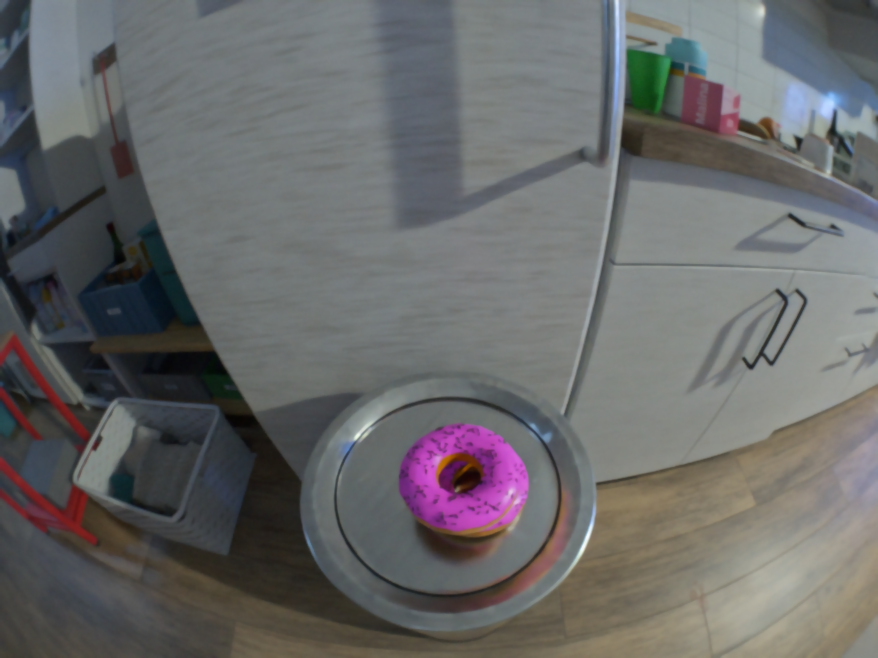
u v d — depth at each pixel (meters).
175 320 0.857
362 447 0.384
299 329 0.449
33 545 0.521
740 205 0.345
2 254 0.546
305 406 0.551
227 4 0.200
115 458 0.828
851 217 0.317
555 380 0.515
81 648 0.317
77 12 0.365
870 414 0.748
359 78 0.267
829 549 0.463
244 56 0.240
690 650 0.450
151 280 0.765
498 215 0.356
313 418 0.571
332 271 0.396
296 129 0.294
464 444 0.305
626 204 0.361
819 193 0.291
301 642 0.578
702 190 0.340
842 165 0.295
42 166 0.689
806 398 0.694
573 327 0.451
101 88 0.603
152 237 0.653
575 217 0.356
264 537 0.801
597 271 0.399
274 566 0.736
